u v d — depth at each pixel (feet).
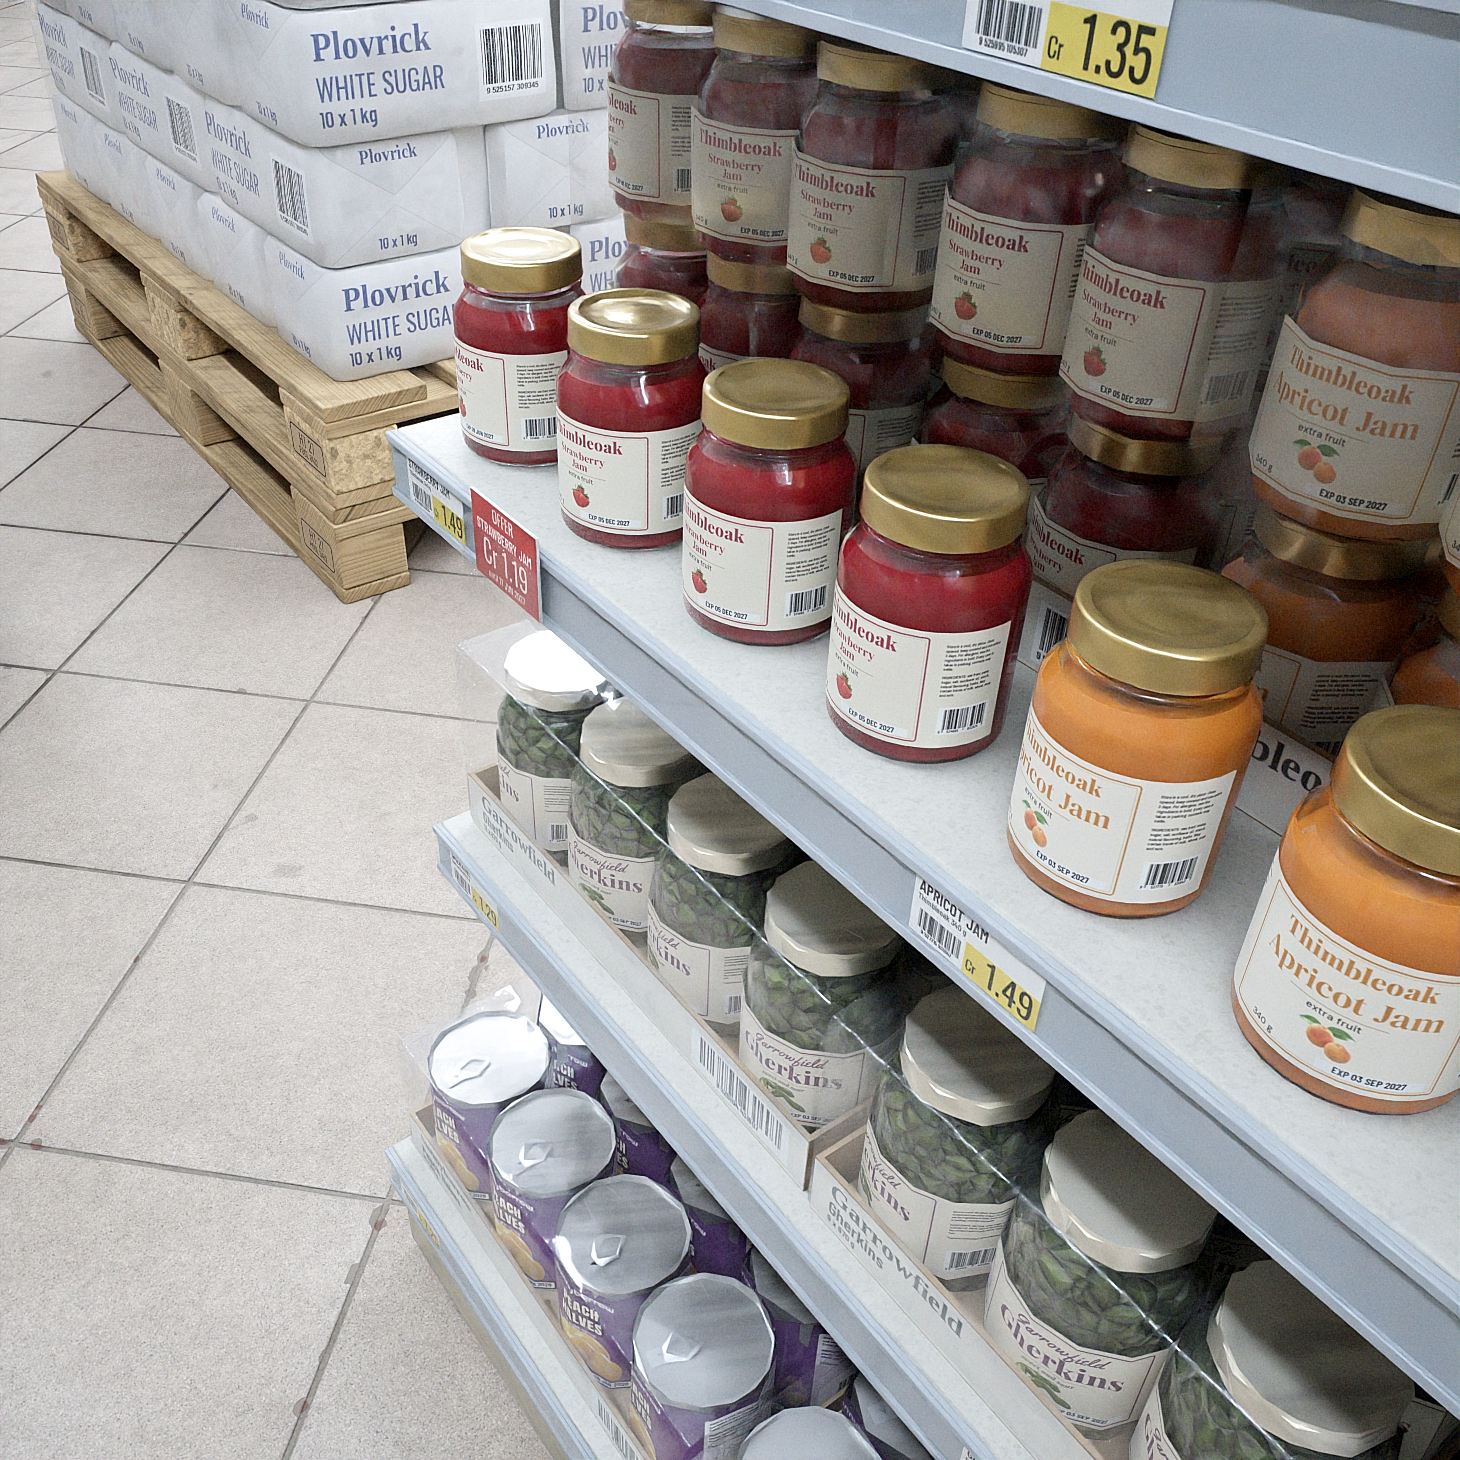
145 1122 4.029
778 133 2.043
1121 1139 1.887
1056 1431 1.910
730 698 1.870
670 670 1.932
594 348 1.993
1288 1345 1.658
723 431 1.806
